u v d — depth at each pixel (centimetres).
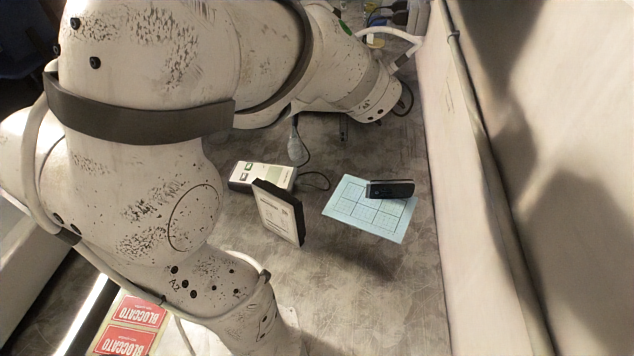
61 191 18.4
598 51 25.1
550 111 30.9
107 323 60.6
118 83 14.4
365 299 60.4
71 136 16.0
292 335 49.9
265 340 39.2
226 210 76.2
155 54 14.5
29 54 221.6
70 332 60.0
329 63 33.3
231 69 18.3
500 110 42.1
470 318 47.3
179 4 15.3
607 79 24.0
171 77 15.2
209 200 20.0
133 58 14.2
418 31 97.4
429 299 59.7
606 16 24.5
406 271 63.5
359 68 35.2
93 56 14.2
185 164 18.3
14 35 209.2
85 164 16.2
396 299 60.1
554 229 29.0
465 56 58.4
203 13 16.4
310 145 89.0
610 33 24.0
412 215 71.9
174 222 18.0
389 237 68.3
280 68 23.0
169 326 59.5
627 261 21.1
